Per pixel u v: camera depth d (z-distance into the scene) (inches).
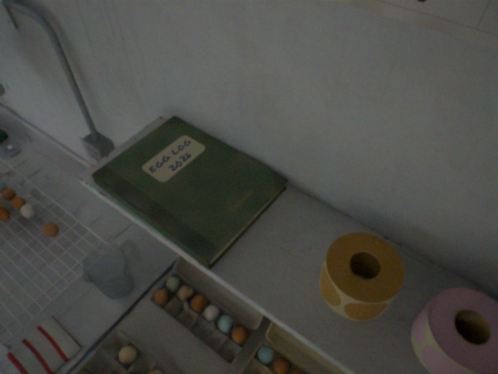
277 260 20.99
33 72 40.14
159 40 23.40
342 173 20.93
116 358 37.37
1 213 46.74
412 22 13.46
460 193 17.00
